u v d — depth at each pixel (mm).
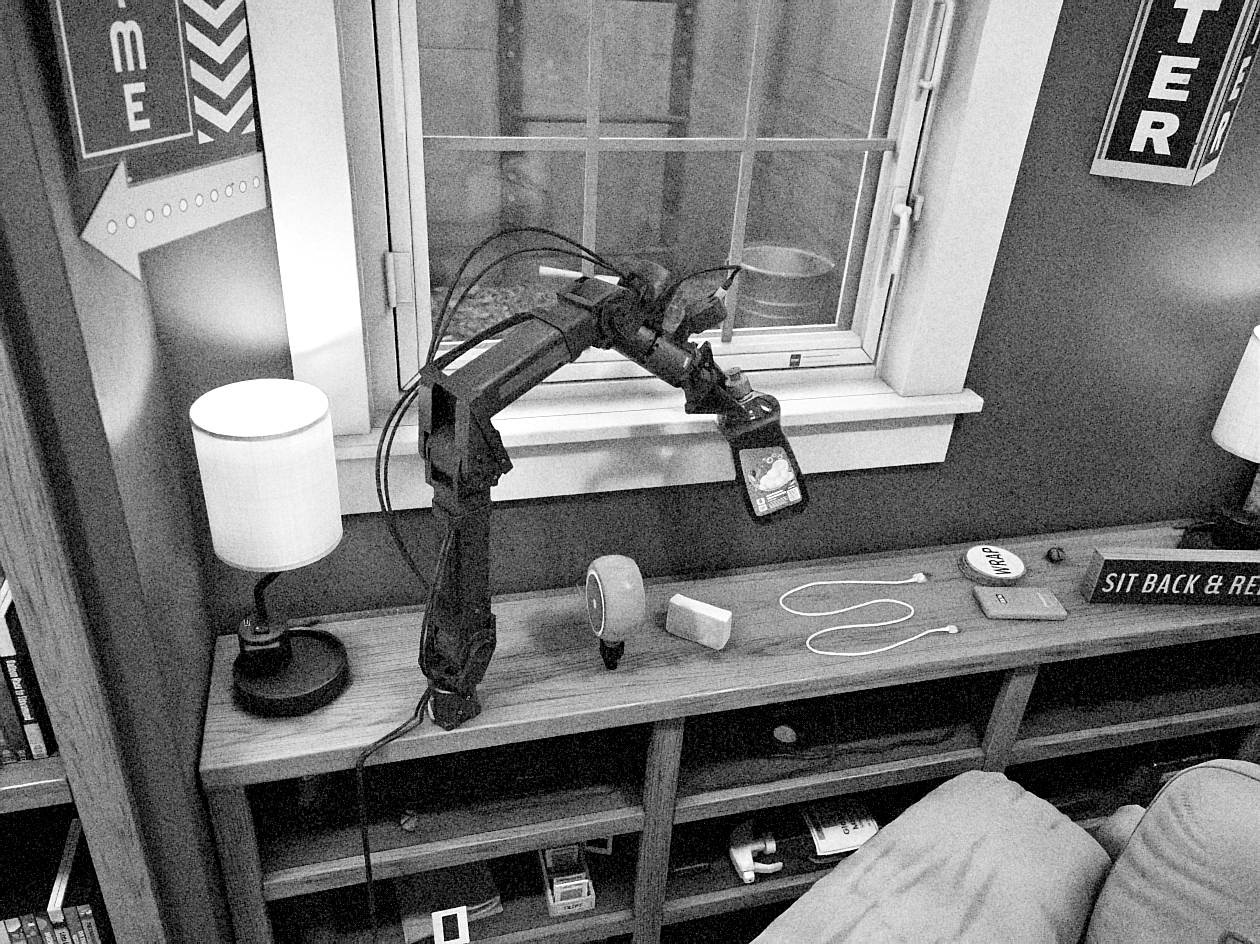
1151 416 1670
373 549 1398
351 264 1174
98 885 1229
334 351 1221
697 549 1554
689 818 1479
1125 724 1676
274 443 1073
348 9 1108
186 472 1268
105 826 1095
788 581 1570
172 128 949
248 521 1113
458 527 1113
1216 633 1563
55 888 1202
